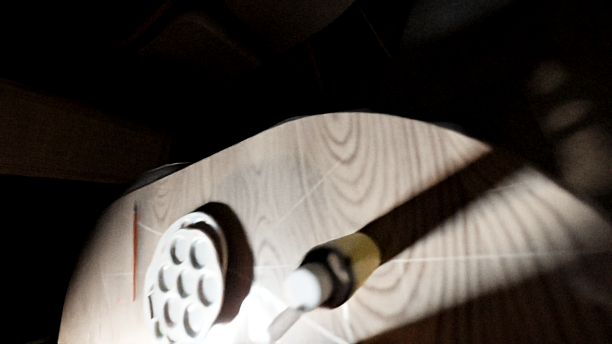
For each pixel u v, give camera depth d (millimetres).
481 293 174
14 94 1053
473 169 190
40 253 2472
